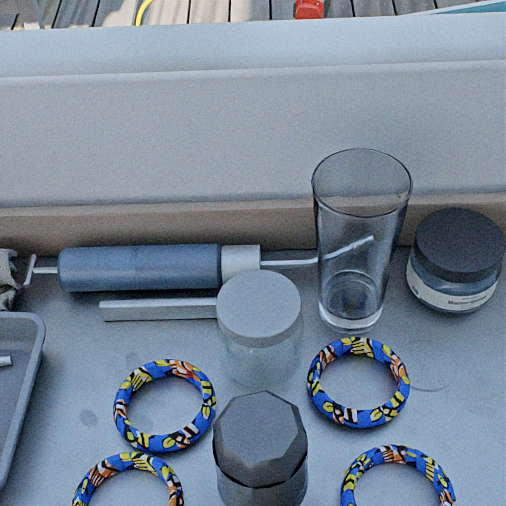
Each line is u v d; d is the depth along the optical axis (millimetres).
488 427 587
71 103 614
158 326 665
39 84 600
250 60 590
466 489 554
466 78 595
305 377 624
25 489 569
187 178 679
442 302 646
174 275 663
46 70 595
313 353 639
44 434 599
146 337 657
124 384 601
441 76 594
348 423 580
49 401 619
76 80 597
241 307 580
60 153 656
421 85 600
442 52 585
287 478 498
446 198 671
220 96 609
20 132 637
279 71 592
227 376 628
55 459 584
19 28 2588
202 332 658
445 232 643
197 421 577
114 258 666
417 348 638
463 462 569
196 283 668
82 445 591
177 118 626
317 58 588
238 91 605
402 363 607
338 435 588
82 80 597
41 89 603
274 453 486
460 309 649
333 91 605
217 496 559
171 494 539
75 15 2628
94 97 609
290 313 574
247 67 590
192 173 674
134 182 683
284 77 594
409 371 623
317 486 561
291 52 591
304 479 534
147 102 613
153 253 667
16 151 654
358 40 596
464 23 605
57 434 599
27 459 585
